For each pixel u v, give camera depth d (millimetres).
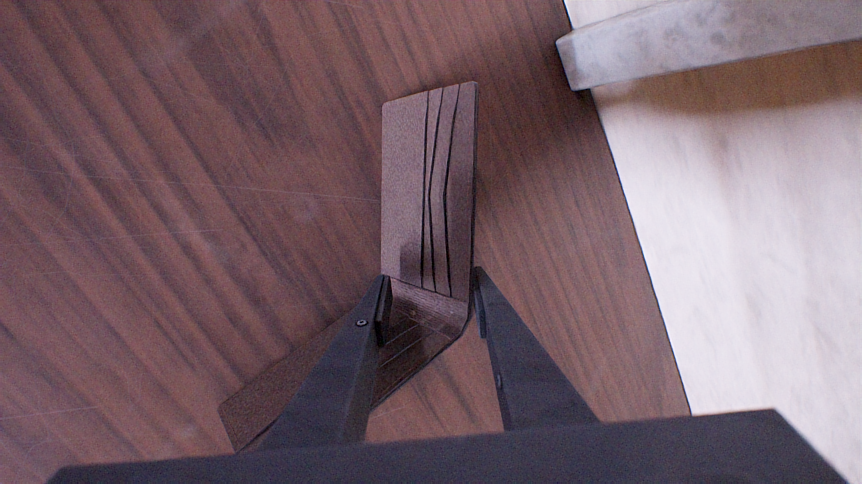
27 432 140
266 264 171
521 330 123
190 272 159
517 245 232
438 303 162
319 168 178
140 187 149
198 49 153
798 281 221
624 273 276
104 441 151
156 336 156
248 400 163
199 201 158
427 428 216
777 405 272
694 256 259
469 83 144
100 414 150
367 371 122
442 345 147
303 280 179
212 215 160
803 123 184
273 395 159
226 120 159
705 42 177
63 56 135
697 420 62
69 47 136
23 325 137
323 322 185
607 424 63
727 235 236
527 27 220
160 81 148
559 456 58
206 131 157
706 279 261
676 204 249
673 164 237
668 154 236
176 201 154
